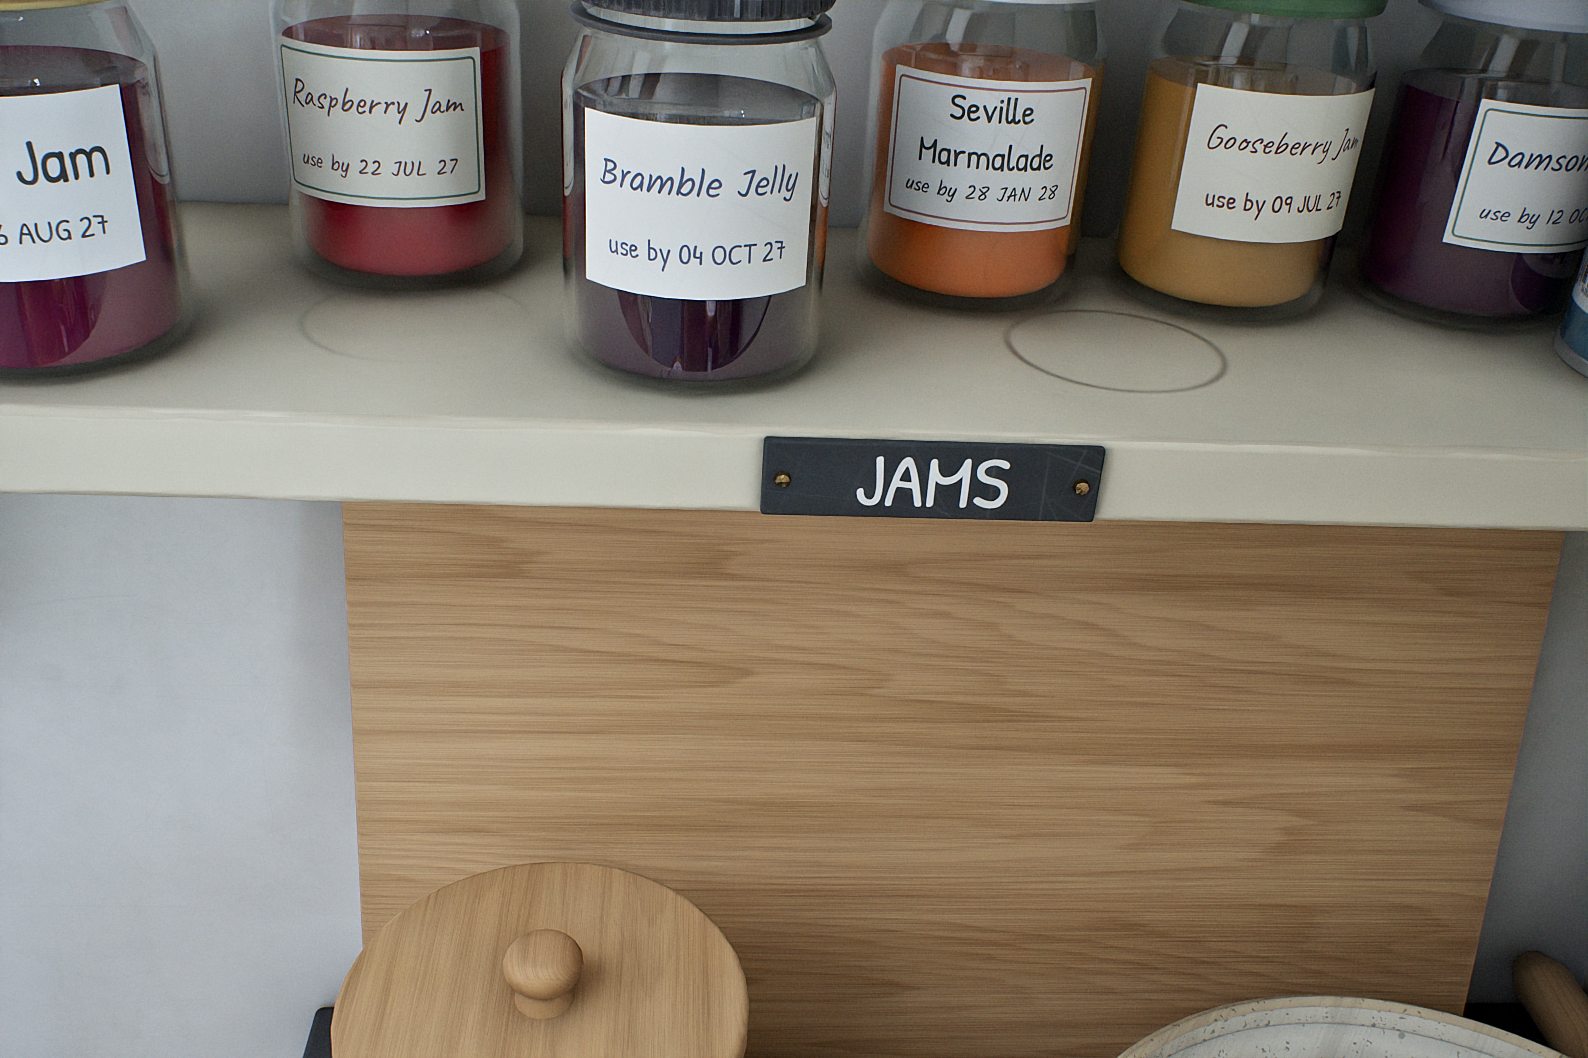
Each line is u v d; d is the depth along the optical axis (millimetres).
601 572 535
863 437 367
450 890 495
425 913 485
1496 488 385
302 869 638
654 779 562
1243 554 551
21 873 629
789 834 573
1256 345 435
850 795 570
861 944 590
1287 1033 545
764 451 364
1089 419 380
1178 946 601
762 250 361
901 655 554
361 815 558
